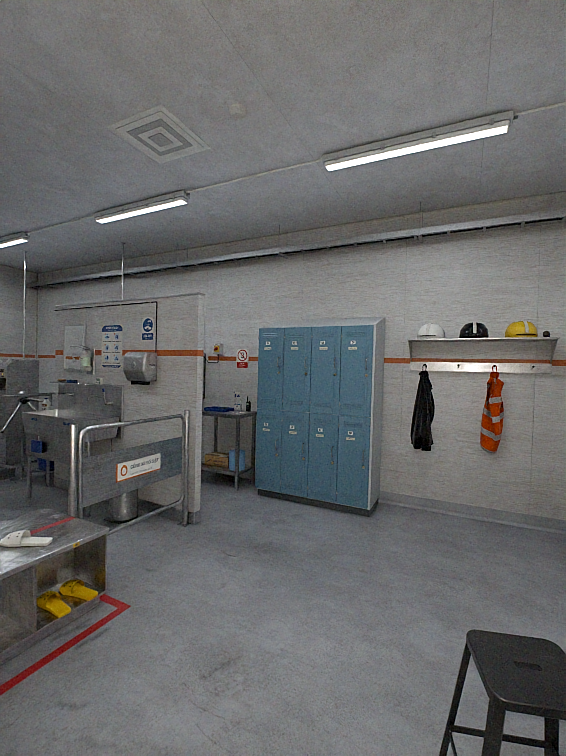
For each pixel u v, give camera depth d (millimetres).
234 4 1611
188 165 2947
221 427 4797
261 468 3932
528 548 2896
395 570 2538
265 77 2026
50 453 3510
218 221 4072
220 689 1549
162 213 3891
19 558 1709
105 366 3692
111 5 1623
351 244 3911
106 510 3453
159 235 4550
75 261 5777
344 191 3313
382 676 1637
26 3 1613
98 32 1760
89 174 3114
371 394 3426
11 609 1809
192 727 1376
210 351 4866
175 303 3280
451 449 3583
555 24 1647
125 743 1305
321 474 3629
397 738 1352
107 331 3675
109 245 4970
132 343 3523
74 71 2004
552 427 3217
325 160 2721
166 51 1867
